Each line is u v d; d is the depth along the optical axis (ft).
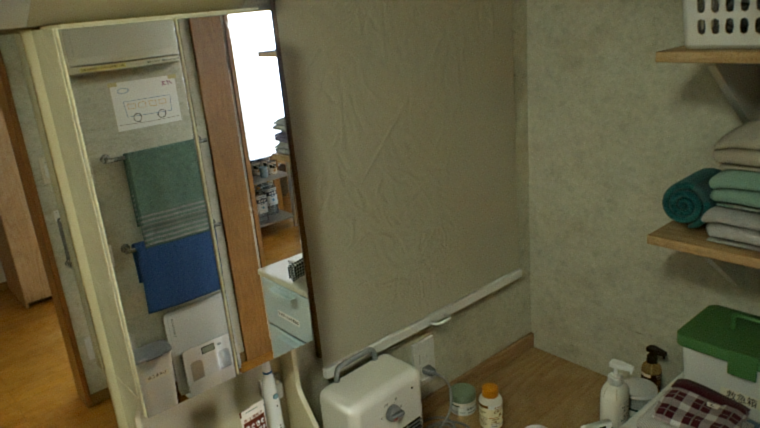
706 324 4.406
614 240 5.214
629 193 5.001
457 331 5.433
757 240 3.521
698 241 3.807
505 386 5.597
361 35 4.127
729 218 3.626
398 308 4.787
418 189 4.710
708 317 4.492
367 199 4.403
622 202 5.068
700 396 4.039
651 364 5.122
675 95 4.531
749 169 3.501
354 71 4.137
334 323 4.399
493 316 5.731
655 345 5.188
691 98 4.453
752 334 4.237
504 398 5.435
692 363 4.335
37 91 2.948
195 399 3.789
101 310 3.283
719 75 3.662
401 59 4.380
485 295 5.402
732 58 3.337
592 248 5.393
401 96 4.441
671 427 3.929
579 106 5.127
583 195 5.321
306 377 4.432
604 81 4.908
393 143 4.465
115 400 3.466
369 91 4.248
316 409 4.546
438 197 4.859
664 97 4.593
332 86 4.045
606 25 4.776
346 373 4.674
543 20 5.165
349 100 4.153
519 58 5.309
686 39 3.583
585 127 5.137
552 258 5.740
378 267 4.582
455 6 4.631
